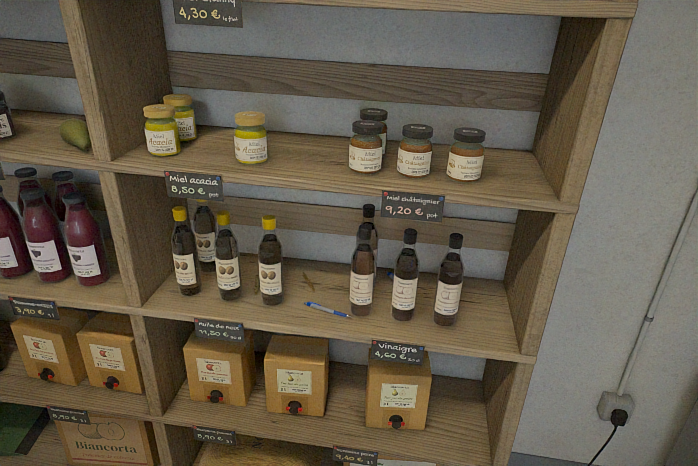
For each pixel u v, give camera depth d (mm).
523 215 1297
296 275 1458
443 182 1071
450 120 1285
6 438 1831
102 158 1109
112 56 1079
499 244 1415
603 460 1757
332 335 1243
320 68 1260
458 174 1058
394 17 1191
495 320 1303
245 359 1477
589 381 1608
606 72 881
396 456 1414
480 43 1191
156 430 1522
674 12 1108
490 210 1384
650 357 1532
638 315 1471
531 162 1204
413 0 867
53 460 1760
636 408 1630
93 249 1322
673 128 1218
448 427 1490
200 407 1524
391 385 1394
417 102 1264
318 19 1218
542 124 1199
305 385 1449
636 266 1399
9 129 1200
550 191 1047
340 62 1247
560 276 1448
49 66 1364
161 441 1543
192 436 1730
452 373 1677
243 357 1454
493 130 1281
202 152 1185
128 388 1560
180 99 1199
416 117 1294
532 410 1700
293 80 1284
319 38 1238
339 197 1433
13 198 1587
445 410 1546
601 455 1748
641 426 1662
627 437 1693
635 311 1466
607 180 1299
